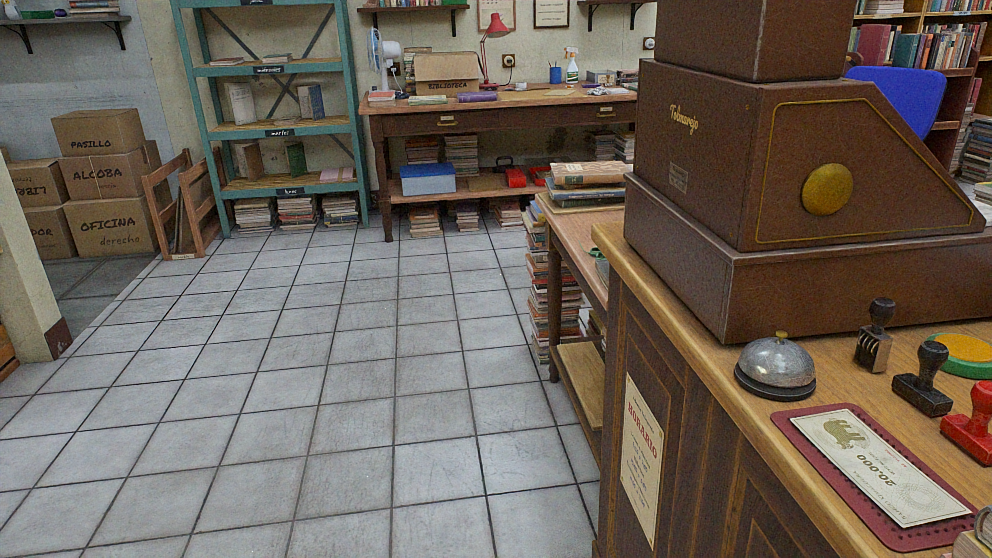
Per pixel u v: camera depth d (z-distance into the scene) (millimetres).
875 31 3831
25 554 1702
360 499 1853
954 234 760
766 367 677
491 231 3963
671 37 883
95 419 2258
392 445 2075
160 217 3595
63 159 3575
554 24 4148
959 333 799
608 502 1389
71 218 3643
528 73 4263
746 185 698
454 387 2376
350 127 3835
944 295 787
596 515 1769
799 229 722
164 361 2616
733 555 809
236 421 2221
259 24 3901
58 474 1994
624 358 1200
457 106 3533
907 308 787
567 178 1919
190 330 2862
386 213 3755
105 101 3949
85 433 2184
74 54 3819
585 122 3725
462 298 3084
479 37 4122
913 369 727
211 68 3588
